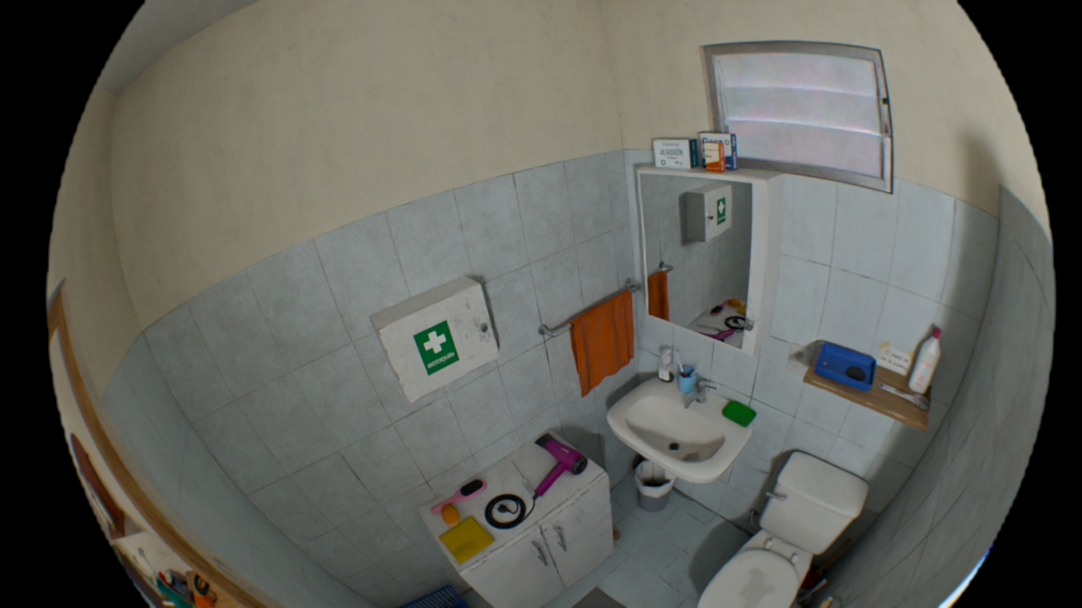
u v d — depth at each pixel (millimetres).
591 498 1203
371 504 1034
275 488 798
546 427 1467
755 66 824
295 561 764
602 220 1353
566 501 1139
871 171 685
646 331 1628
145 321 470
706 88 956
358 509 1005
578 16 1029
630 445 1303
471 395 1191
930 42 258
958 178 399
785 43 690
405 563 1182
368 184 821
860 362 820
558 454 1261
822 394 997
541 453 1353
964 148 338
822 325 938
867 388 715
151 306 482
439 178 935
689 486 1784
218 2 289
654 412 1493
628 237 1469
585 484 1190
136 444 276
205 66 413
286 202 699
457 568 927
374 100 759
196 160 501
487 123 971
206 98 459
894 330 721
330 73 661
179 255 529
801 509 966
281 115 621
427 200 933
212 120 497
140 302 451
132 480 216
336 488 940
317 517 906
